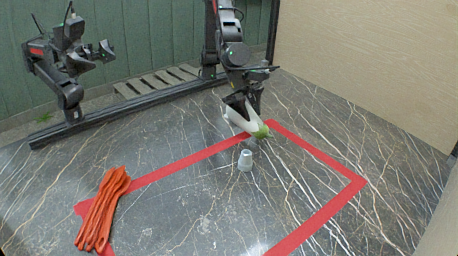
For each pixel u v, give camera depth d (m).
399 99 0.905
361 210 0.613
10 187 0.590
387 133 0.902
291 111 0.994
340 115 0.989
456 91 0.713
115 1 2.457
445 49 0.701
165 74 3.089
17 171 0.644
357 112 1.016
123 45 2.762
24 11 1.873
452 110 0.743
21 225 0.500
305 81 1.227
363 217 0.595
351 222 0.584
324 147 0.822
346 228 0.570
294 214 0.606
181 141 0.816
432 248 0.355
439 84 0.759
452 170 0.694
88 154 0.738
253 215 0.601
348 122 0.951
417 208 0.608
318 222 0.586
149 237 0.535
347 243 0.535
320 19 1.061
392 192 0.661
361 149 0.819
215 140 0.828
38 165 0.677
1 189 0.576
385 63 0.905
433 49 0.737
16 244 0.453
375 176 0.715
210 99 1.040
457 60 0.677
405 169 0.740
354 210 0.614
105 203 0.569
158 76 3.064
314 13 1.072
